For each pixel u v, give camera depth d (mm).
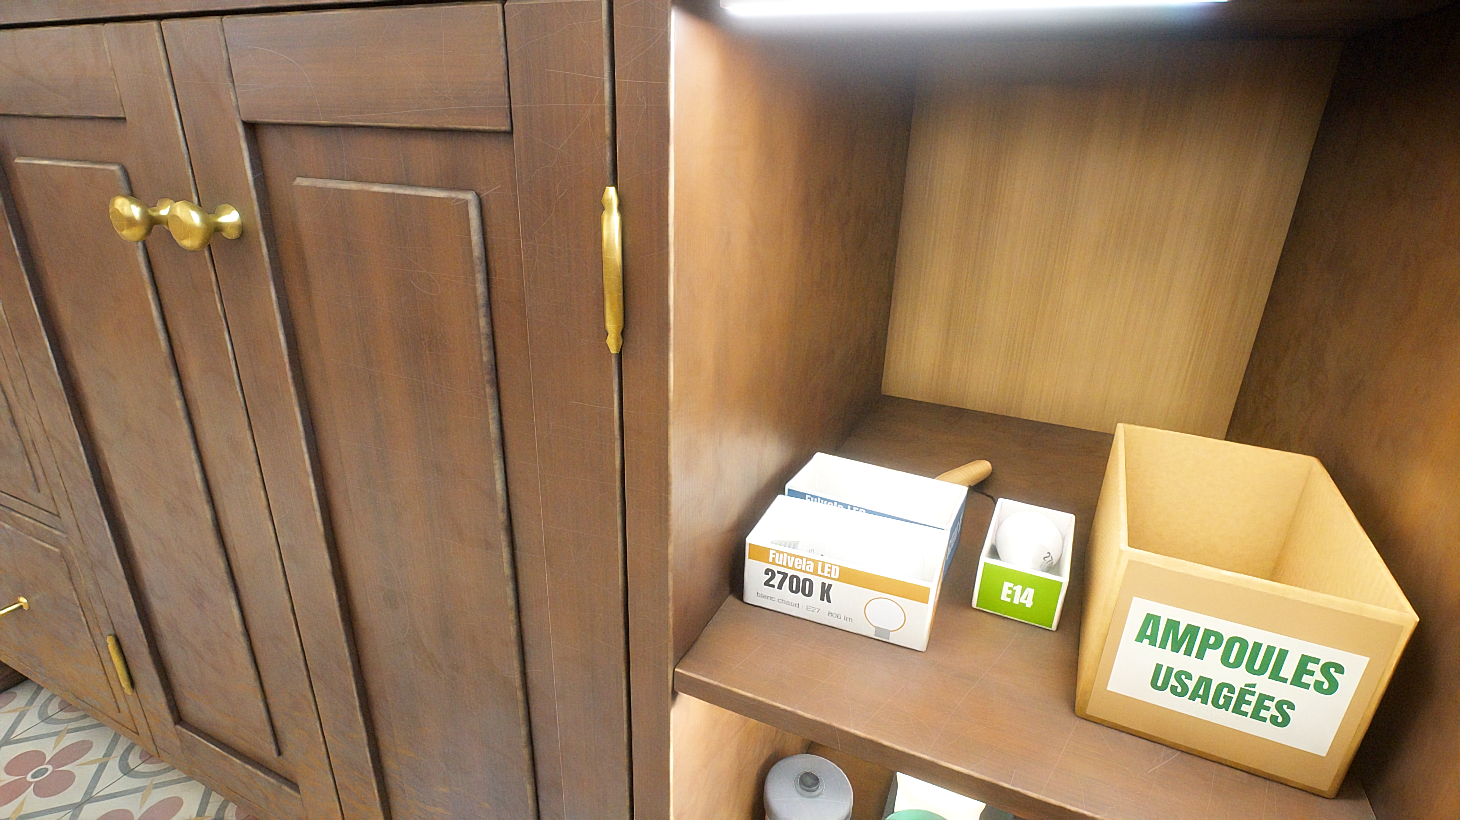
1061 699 414
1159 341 734
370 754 621
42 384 652
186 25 424
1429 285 394
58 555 759
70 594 780
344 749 634
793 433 572
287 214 453
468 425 438
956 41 718
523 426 427
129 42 450
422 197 394
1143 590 363
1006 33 645
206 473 597
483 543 468
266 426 523
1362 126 530
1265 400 633
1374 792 352
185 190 474
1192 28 573
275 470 536
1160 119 674
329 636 582
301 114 409
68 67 485
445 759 574
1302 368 560
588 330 373
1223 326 707
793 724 405
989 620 480
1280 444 576
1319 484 450
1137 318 736
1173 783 362
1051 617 468
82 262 562
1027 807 358
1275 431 593
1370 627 322
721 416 430
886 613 449
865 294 712
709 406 411
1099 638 382
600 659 452
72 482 692
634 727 460
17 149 560
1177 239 699
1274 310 656
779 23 404
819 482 606
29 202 567
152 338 554
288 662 625
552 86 336
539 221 364
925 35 679
